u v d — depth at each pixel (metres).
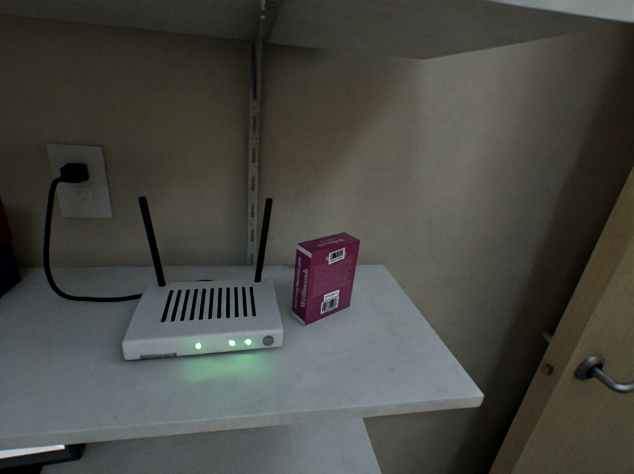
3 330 0.422
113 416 0.326
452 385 0.395
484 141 0.625
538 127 0.631
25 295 0.491
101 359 0.391
